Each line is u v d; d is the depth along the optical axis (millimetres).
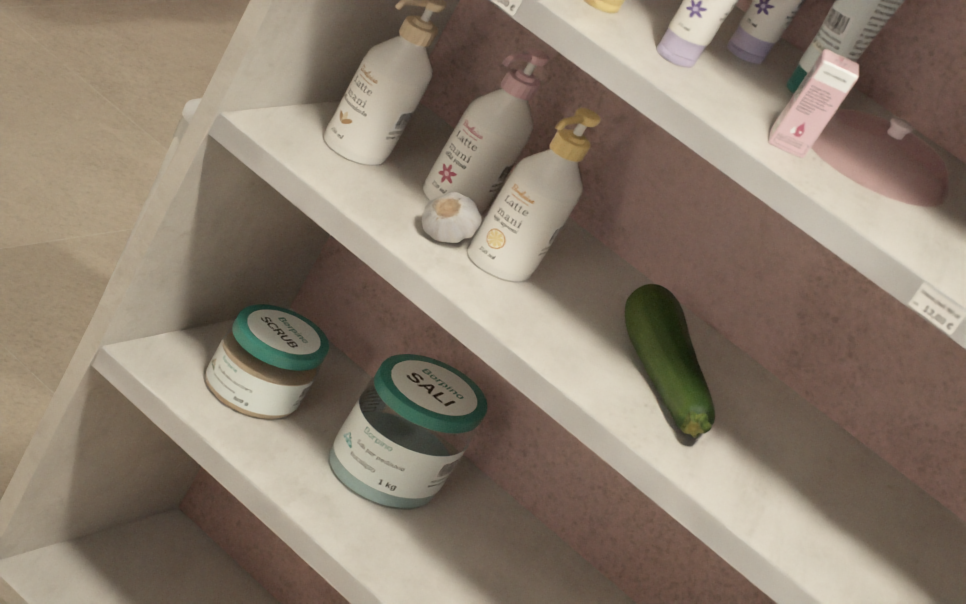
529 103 2110
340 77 2086
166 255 2093
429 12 1956
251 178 2102
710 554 2074
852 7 1785
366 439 2064
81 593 2291
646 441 1801
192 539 2444
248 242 2181
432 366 2111
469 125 1966
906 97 1881
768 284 1989
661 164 2035
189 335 2205
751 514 1772
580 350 1886
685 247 2034
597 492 2138
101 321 2115
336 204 1927
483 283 1916
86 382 2155
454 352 2214
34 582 2275
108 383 2185
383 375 2060
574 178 1896
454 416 2050
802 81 1708
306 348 2116
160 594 2342
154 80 3586
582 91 2073
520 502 2196
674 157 2025
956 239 1700
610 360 1894
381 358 2271
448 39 2154
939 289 1601
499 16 2114
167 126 3469
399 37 1971
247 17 1944
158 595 2339
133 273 2079
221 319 2251
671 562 2101
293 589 2398
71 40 3584
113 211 3178
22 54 3471
